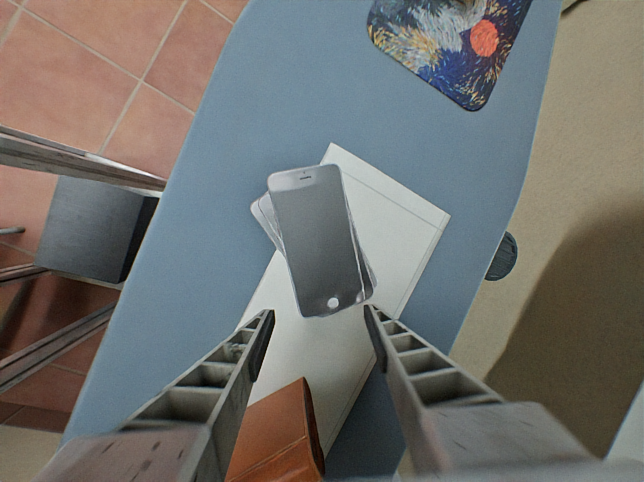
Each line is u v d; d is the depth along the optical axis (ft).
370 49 0.787
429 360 0.230
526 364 1.221
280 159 0.767
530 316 1.291
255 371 0.232
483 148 0.927
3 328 3.060
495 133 0.931
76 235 2.429
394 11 0.783
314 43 0.747
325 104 0.777
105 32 2.918
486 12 0.855
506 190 0.975
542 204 1.474
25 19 2.745
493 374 1.347
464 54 0.856
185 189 0.717
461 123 0.893
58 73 2.868
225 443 0.174
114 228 2.495
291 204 0.646
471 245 0.971
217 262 0.763
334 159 0.799
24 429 2.984
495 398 0.170
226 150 0.729
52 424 3.125
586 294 1.112
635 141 1.170
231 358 0.250
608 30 1.526
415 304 0.946
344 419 0.930
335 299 0.709
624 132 1.227
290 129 0.762
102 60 2.944
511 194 0.983
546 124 1.674
